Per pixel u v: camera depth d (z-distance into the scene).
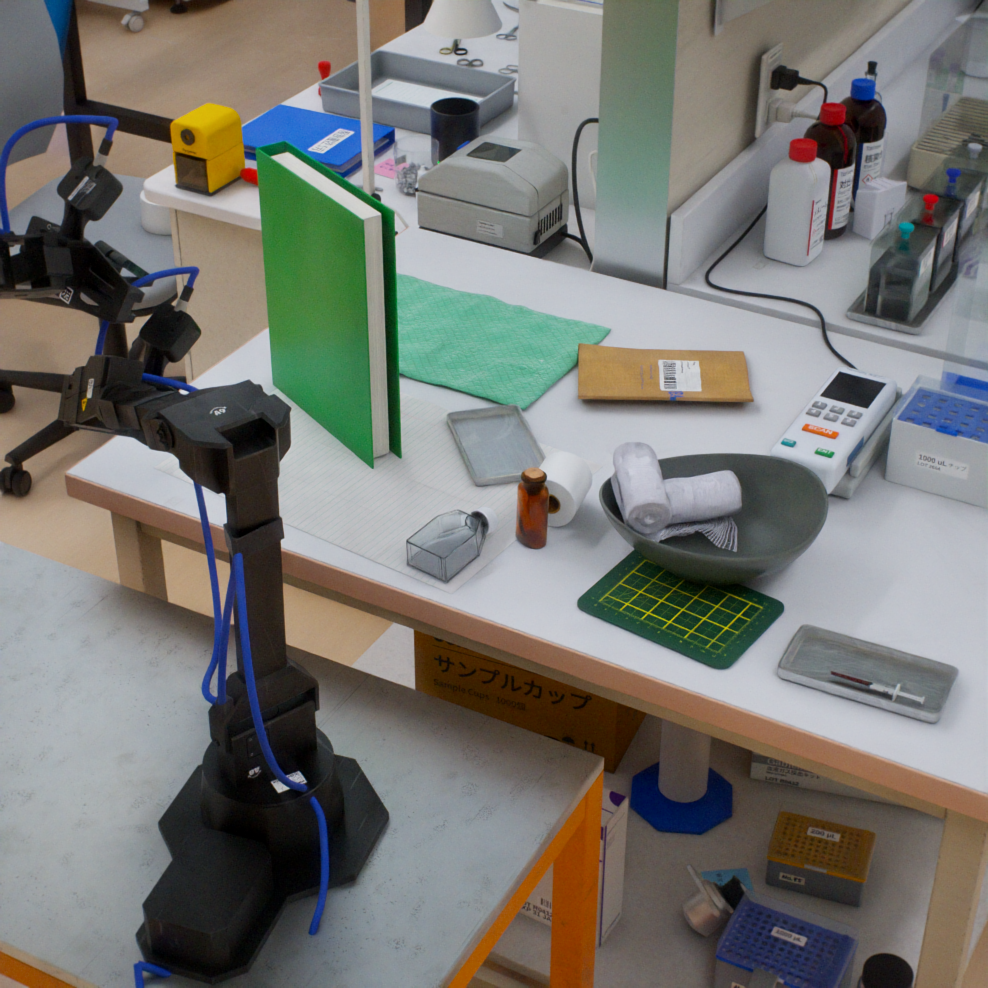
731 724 1.728
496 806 1.757
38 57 3.387
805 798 2.425
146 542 2.112
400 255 2.525
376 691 1.902
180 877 1.603
